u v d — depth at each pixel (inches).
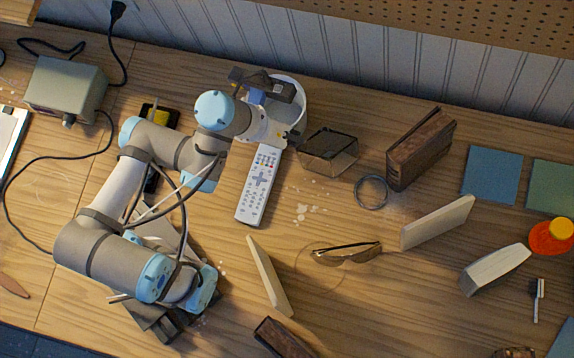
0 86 68.29
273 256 59.67
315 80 63.78
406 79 61.37
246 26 60.07
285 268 59.23
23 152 65.87
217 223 61.20
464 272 51.48
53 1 66.58
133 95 65.96
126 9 63.65
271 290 50.54
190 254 58.74
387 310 57.06
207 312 59.09
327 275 58.56
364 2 48.97
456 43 52.74
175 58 66.46
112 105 65.97
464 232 57.99
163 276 42.48
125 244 42.43
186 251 58.87
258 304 58.68
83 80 63.29
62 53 68.37
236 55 66.83
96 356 93.61
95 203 44.29
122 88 66.33
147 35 68.22
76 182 64.22
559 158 58.63
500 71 55.09
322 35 57.69
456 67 56.52
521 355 47.45
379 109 62.12
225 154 45.28
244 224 60.84
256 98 50.09
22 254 62.94
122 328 59.72
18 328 96.26
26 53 68.95
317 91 63.44
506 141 59.68
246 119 47.16
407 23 50.12
